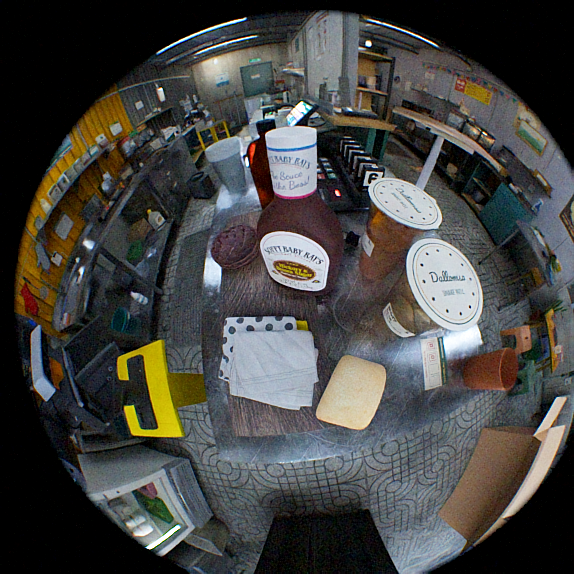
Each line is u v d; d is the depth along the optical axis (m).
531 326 0.848
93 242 0.549
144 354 0.311
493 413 0.854
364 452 0.904
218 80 1.591
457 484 0.629
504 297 1.248
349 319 0.291
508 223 1.131
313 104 0.329
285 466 0.882
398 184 0.186
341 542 0.337
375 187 0.181
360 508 0.678
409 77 1.168
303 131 0.095
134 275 0.963
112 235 1.043
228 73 1.469
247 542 0.478
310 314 0.294
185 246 1.522
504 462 0.348
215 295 0.312
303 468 0.876
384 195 0.175
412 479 0.765
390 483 0.778
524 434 0.334
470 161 1.514
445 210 1.669
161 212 1.391
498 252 1.468
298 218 0.160
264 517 0.670
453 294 0.131
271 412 0.241
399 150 2.278
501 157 0.798
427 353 0.264
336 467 0.872
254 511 0.694
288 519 0.601
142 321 1.082
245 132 0.663
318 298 0.305
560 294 0.600
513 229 1.117
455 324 0.121
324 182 0.380
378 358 0.267
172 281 1.392
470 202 1.680
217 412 0.240
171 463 0.665
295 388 0.241
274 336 0.254
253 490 0.788
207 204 1.753
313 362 0.257
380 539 0.288
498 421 0.805
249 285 0.315
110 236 1.015
